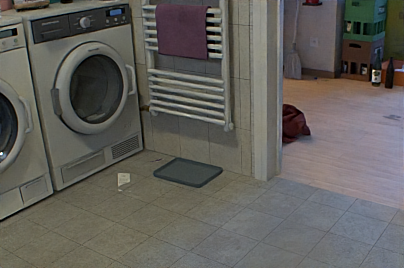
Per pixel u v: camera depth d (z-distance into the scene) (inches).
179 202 87.32
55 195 89.64
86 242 75.48
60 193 90.37
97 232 78.16
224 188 92.21
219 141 97.38
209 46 85.42
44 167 85.93
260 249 74.05
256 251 73.54
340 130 119.99
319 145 111.25
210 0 85.75
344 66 164.78
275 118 91.92
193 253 73.07
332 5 155.32
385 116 129.65
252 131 92.51
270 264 70.60
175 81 92.96
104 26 90.11
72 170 91.87
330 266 70.06
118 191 91.14
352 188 92.06
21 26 75.01
